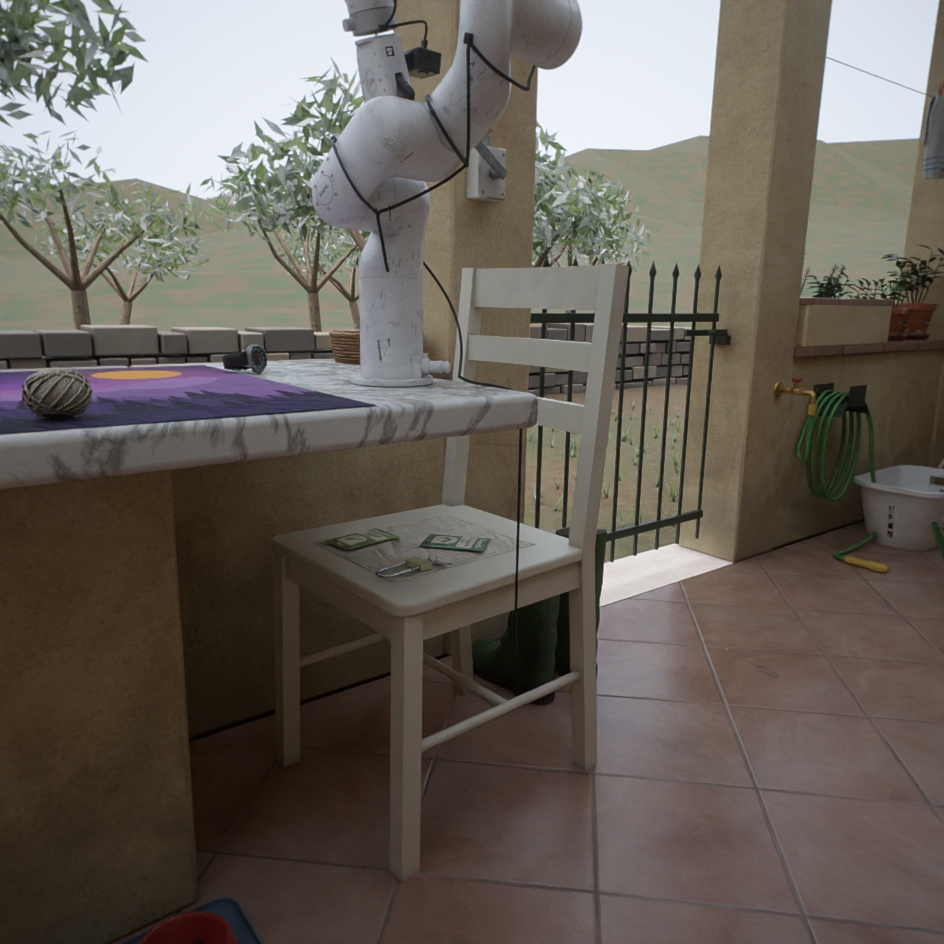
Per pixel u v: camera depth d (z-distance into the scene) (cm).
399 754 117.0
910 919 115.4
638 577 254.4
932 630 217.4
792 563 271.0
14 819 97.4
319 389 108.4
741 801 141.3
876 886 121.7
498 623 204.1
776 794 143.6
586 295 136.6
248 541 158.0
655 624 217.6
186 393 100.7
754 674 189.5
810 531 301.7
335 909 115.0
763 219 246.0
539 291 146.6
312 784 143.9
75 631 97.8
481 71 93.2
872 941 111.3
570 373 220.8
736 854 127.8
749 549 274.0
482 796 141.2
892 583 253.4
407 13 176.6
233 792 141.3
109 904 107.0
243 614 160.3
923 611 230.8
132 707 104.0
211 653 157.5
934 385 346.8
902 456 340.0
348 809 137.1
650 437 520.1
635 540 252.8
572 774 148.2
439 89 98.5
